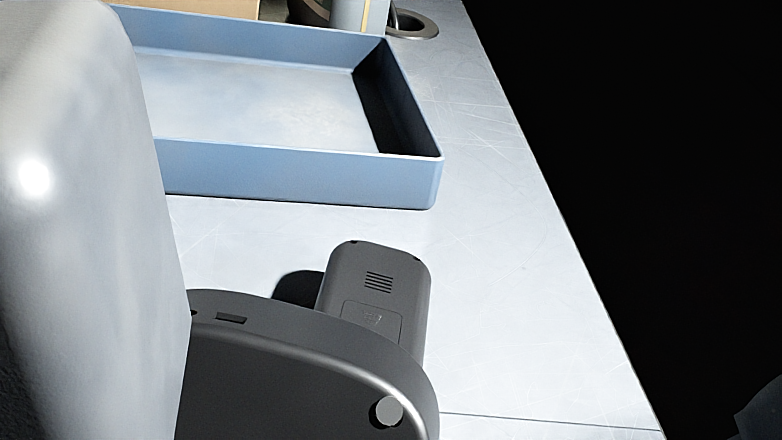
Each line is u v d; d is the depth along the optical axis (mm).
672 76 4050
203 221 472
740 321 2428
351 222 499
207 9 678
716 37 4726
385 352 313
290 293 434
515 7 4482
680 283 2535
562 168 3020
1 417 156
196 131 545
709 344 2306
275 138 557
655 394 2090
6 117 145
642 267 2569
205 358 285
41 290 146
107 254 163
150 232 200
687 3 5210
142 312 186
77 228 150
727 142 3505
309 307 427
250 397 286
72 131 155
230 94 598
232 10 680
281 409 286
